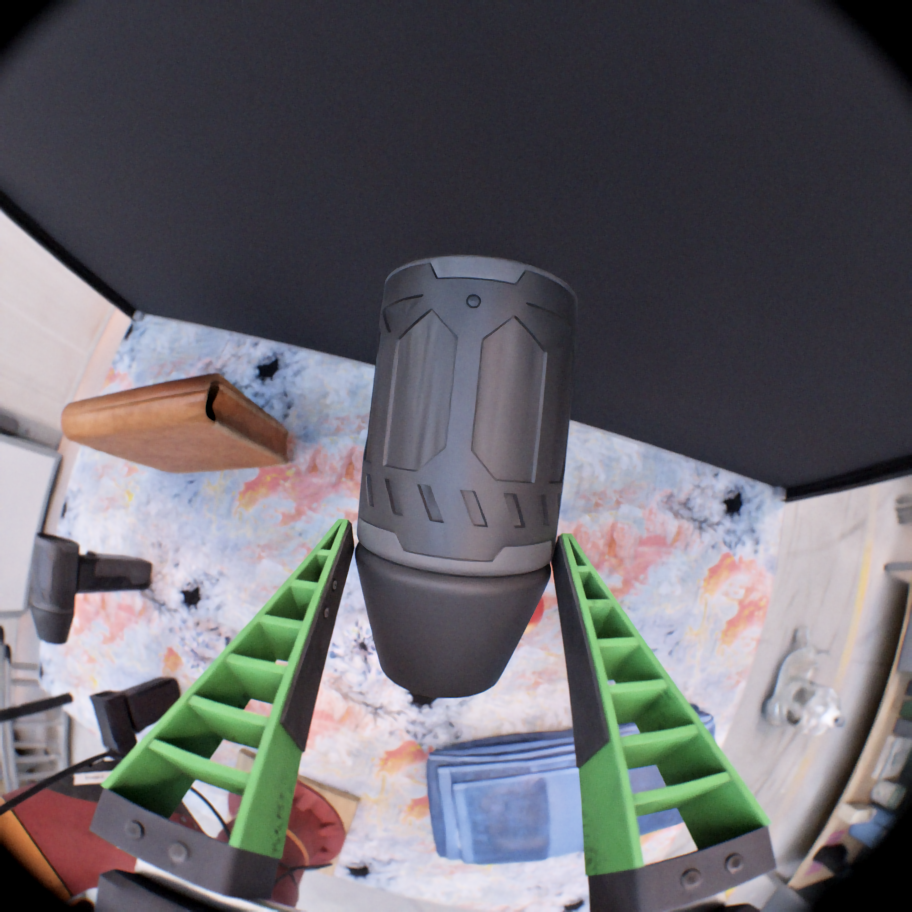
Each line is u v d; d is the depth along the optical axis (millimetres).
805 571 1221
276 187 289
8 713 344
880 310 176
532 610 136
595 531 580
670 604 547
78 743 1126
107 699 373
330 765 507
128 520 610
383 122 209
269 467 622
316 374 655
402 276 130
